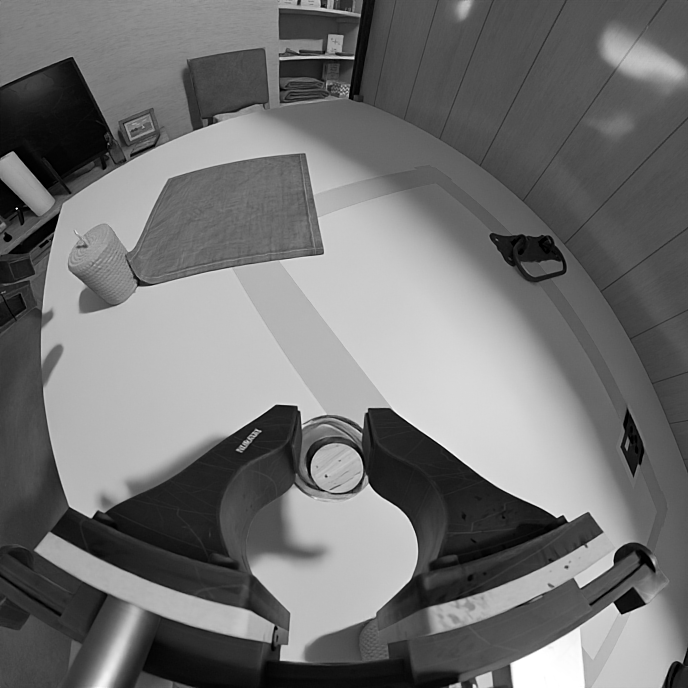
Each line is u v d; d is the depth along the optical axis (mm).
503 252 259
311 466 66
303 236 224
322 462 67
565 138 203
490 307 224
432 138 385
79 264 114
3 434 519
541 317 233
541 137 233
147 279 184
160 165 269
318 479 65
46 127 317
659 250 167
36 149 339
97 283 139
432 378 189
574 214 268
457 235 258
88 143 493
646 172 134
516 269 255
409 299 213
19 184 329
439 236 252
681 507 151
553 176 261
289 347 184
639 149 126
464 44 198
